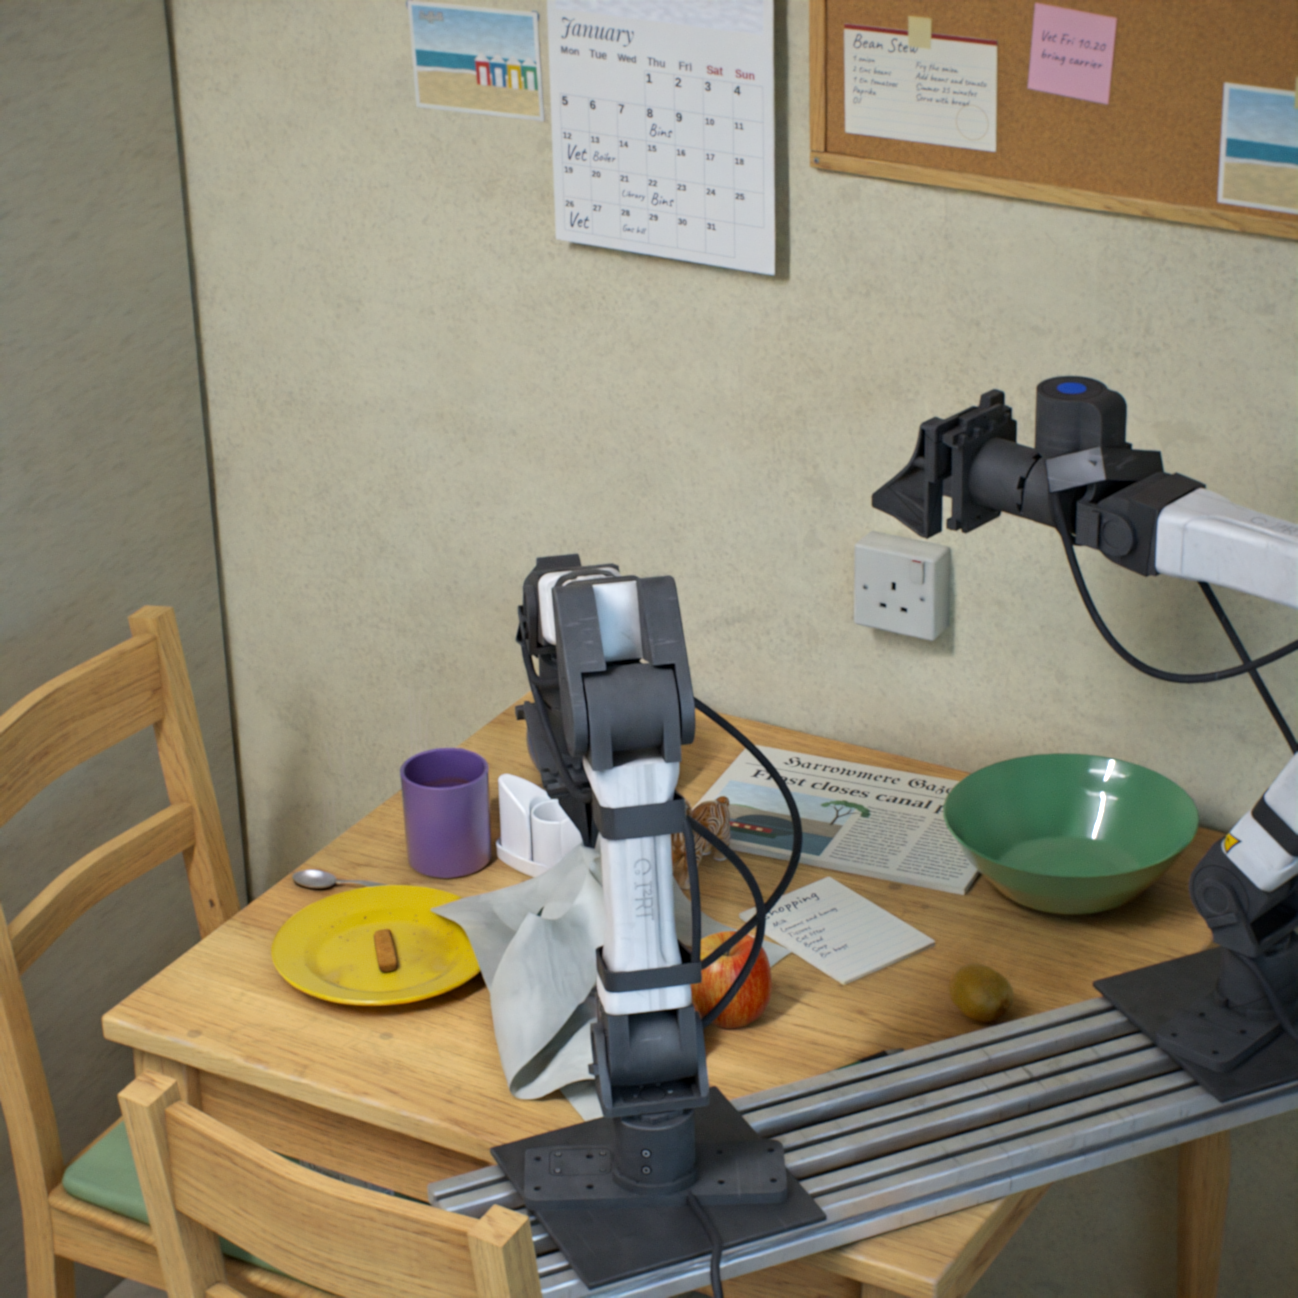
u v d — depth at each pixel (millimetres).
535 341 3288
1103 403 2603
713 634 3323
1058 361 2996
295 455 3511
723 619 3309
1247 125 2799
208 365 3522
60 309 3284
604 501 3325
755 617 3288
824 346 3117
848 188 3035
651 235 3133
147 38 3316
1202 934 2921
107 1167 3142
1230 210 2840
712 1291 2657
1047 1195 3397
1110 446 2617
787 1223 2475
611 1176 2518
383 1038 2805
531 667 2706
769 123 3018
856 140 3000
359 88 3272
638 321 3215
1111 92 2853
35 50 3171
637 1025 2467
